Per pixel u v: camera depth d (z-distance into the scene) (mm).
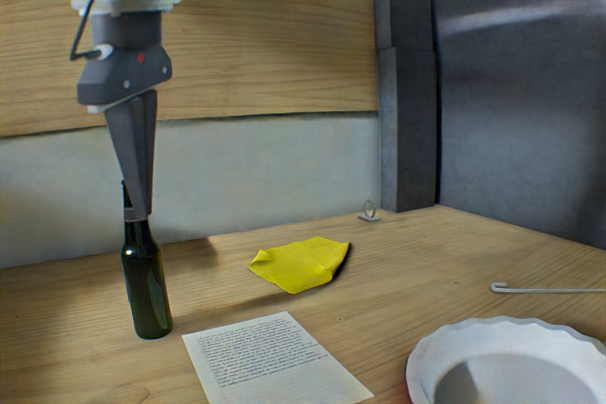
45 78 759
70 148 828
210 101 948
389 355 481
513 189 997
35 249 827
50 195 825
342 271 765
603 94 718
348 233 1007
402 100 1109
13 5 684
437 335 448
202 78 927
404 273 739
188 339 532
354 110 1139
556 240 861
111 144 871
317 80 1067
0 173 759
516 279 671
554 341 418
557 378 379
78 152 839
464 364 436
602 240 770
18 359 450
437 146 1241
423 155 1184
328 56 1067
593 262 707
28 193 799
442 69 1163
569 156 828
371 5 1096
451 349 444
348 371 453
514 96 946
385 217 1145
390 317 578
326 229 1049
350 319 580
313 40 1037
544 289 604
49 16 731
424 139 1174
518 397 362
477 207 1124
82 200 863
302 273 760
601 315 505
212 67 933
